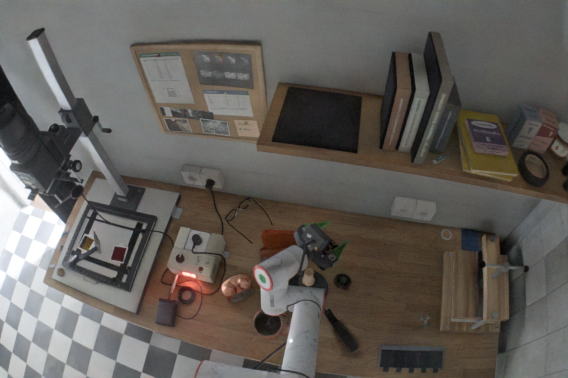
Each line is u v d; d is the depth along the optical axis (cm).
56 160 87.8
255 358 111.5
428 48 66.8
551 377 70.9
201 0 75.4
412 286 124.1
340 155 79.1
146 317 119.4
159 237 135.7
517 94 76.3
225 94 99.7
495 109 83.2
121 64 97.5
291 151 81.1
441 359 106.0
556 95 70.9
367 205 137.2
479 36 66.8
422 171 76.9
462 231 135.7
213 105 105.7
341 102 88.5
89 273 123.6
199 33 84.5
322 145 80.2
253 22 79.4
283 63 89.0
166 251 135.3
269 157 124.5
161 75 98.0
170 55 90.8
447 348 109.0
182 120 114.1
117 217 139.6
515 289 116.7
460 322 111.4
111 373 174.8
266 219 142.6
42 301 199.2
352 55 82.3
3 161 206.7
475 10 61.5
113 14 80.6
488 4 58.9
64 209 167.9
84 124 103.3
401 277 126.4
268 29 80.5
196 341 114.8
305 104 88.1
